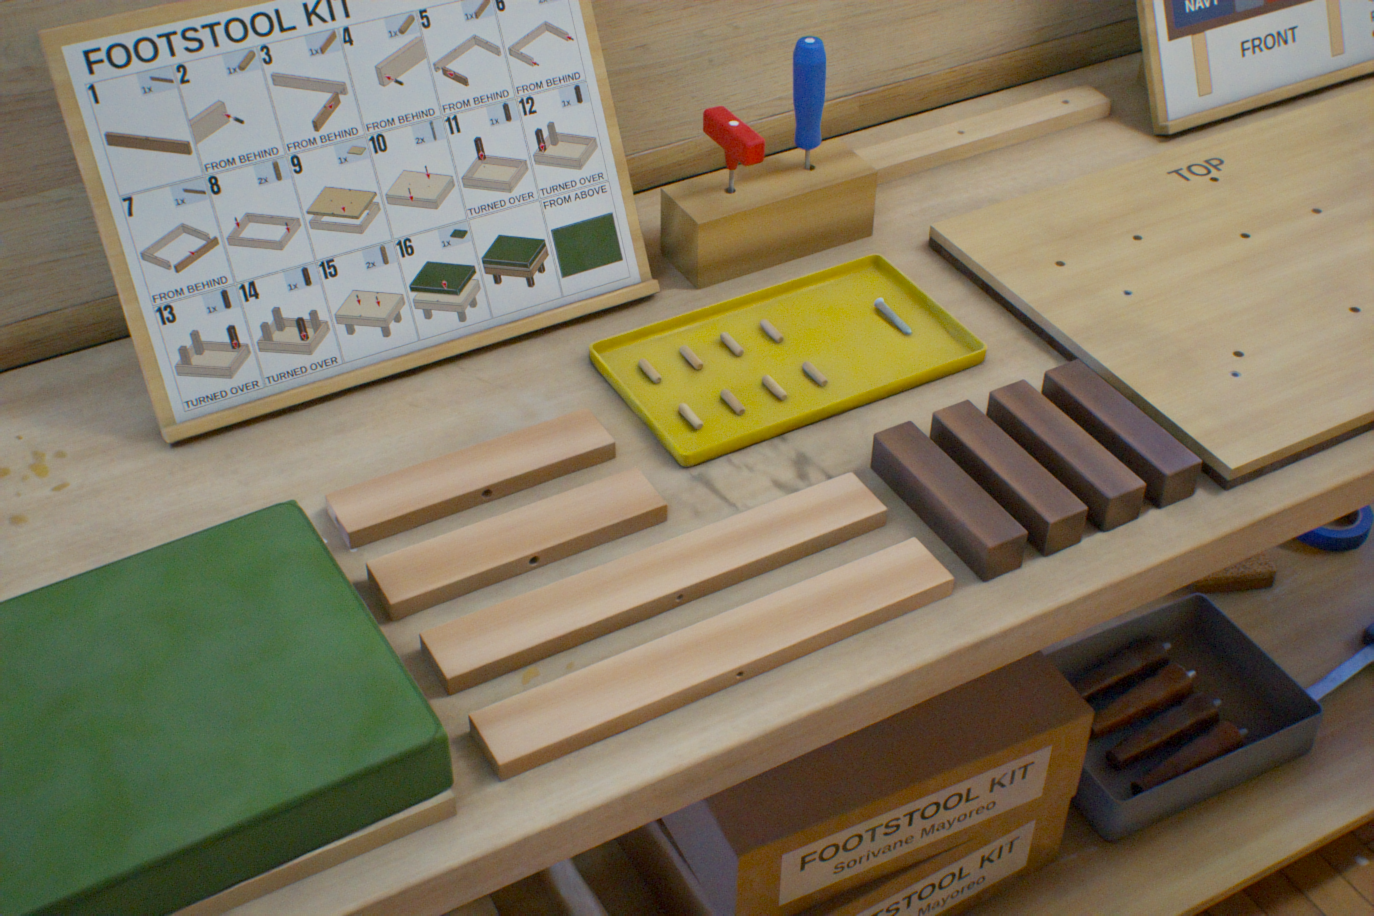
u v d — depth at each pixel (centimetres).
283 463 135.9
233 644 111.3
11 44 131.8
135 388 143.2
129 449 137.1
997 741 166.5
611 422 140.3
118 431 138.8
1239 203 162.8
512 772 111.3
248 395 139.3
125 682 108.7
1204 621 210.7
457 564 124.5
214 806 101.2
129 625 112.6
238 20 134.2
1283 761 197.2
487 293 146.9
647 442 138.3
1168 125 175.3
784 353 147.3
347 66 138.5
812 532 127.5
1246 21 179.0
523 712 113.7
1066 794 176.7
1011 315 152.5
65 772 103.1
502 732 112.3
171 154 133.6
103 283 147.2
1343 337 146.2
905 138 173.1
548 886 182.0
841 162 159.0
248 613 113.5
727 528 127.8
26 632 112.0
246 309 138.1
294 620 113.1
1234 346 145.1
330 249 140.3
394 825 106.8
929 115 180.5
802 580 126.2
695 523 130.9
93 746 104.6
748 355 147.0
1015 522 125.9
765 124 173.9
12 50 132.1
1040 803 175.4
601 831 112.1
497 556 125.2
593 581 123.3
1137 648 206.2
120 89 131.1
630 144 166.8
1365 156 169.9
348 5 137.7
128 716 106.5
